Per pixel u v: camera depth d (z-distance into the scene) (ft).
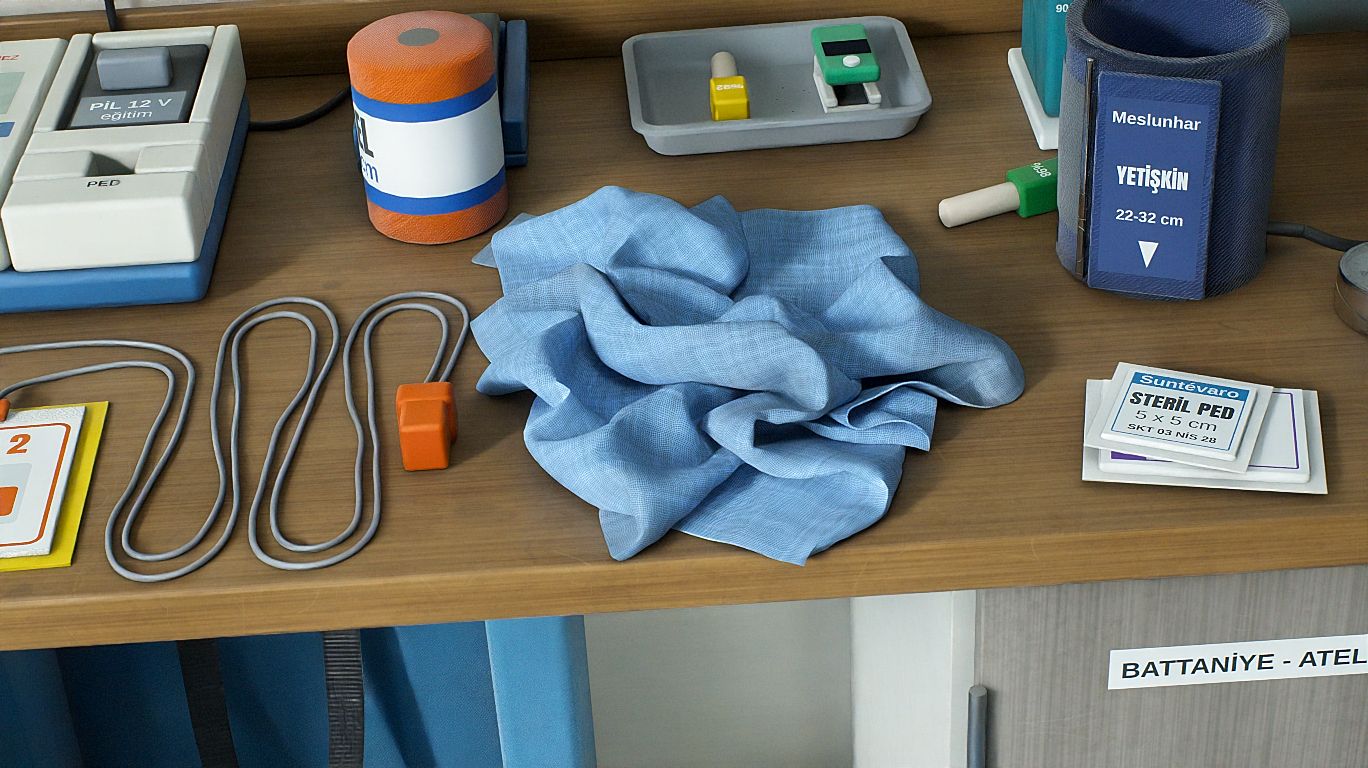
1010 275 4.087
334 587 3.449
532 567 3.450
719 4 4.869
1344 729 3.724
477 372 3.907
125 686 5.221
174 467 3.714
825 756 6.025
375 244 4.295
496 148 4.260
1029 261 4.125
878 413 3.662
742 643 5.812
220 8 4.837
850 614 5.760
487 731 5.333
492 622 4.793
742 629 5.788
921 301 3.777
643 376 3.777
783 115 4.627
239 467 3.705
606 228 4.031
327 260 4.253
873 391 3.727
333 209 4.418
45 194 4.031
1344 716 3.710
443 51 4.131
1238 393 3.645
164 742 5.314
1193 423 3.582
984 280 4.077
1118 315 3.958
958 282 4.076
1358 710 3.704
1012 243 4.181
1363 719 3.715
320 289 4.166
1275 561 3.490
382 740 5.335
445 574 3.449
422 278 4.181
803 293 4.040
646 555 3.457
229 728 5.135
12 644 3.483
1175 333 3.901
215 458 3.730
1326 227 4.173
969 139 4.529
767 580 3.473
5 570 3.501
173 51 4.527
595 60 4.918
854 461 3.520
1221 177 3.868
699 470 3.529
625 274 3.934
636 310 3.874
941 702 3.863
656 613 5.751
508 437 3.739
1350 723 3.718
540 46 4.905
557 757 5.015
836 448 3.603
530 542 3.499
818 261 4.145
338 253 4.273
